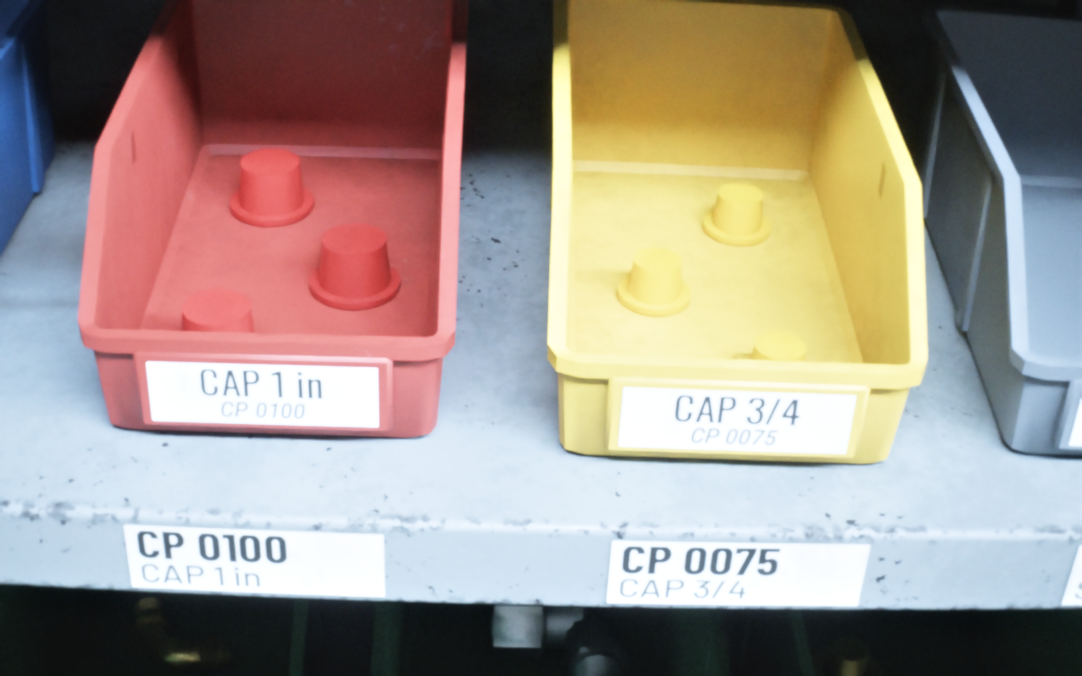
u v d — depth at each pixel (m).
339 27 0.624
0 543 0.475
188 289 0.563
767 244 0.604
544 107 0.703
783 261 0.594
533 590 0.484
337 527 0.471
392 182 0.633
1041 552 0.478
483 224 0.616
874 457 0.496
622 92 0.632
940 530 0.476
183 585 0.483
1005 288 0.509
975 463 0.503
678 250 0.597
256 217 0.601
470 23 0.778
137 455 0.491
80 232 0.601
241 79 0.635
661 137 0.642
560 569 0.480
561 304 0.483
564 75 0.551
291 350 0.477
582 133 0.642
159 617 0.828
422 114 0.644
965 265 0.562
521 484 0.487
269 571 0.479
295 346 0.476
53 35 0.755
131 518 0.470
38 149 0.612
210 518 0.470
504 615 0.821
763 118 0.637
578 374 0.475
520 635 0.821
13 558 0.478
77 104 0.693
